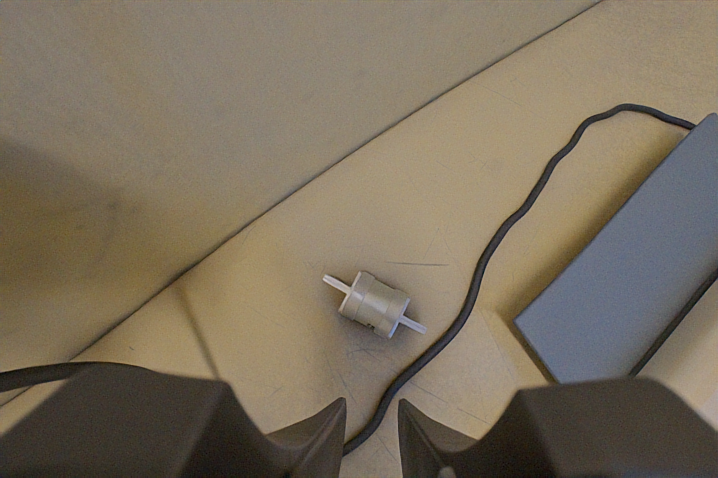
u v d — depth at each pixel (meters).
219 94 0.112
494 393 0.193
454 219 0.221
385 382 0.194
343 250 0.214
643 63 0.268
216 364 0.192
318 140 0.192
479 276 0.206
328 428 0.084
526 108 0.246
